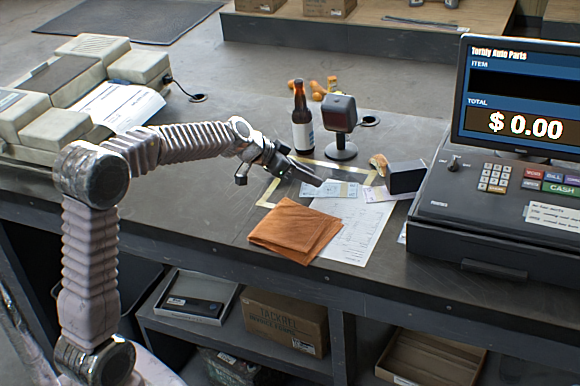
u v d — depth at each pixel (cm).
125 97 200.9
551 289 134.5
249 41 494.4
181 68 470.6
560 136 142.9
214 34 516.6
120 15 571.5
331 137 190.1
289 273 152.2
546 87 139.3
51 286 243.8
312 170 163.7
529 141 146.5
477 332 138.5
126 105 196.8
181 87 215.8
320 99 409.8
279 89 429.7
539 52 136.7
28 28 570.3
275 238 153.9
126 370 128.0
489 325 135.7
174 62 480.2
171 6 577.1
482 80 144.7
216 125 137.5
